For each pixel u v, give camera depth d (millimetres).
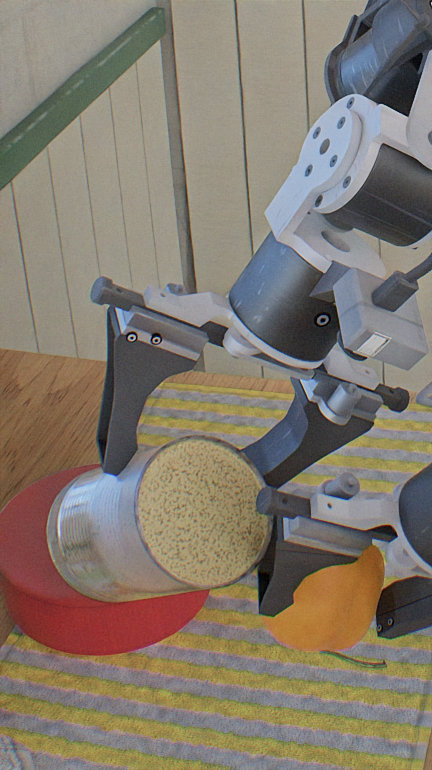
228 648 823
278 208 592
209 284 1965
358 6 1769
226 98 1849
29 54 1429
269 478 641
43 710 761
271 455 647
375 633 839
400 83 633
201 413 1087
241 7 1796
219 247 1939
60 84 1516
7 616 848
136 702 772
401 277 536
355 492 588
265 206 1901
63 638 805
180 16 1815
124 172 1702
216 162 1888
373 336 530
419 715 768
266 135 1860
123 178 1699
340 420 623
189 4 1807
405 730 756
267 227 1913
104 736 743
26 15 1416
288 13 1789
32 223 1427
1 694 771
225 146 1877
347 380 640
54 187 1484
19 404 1099
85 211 1576
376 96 643
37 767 715
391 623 647
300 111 1838
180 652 818
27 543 840
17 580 804
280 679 797
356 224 584
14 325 1385
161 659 811
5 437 1052
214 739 745
